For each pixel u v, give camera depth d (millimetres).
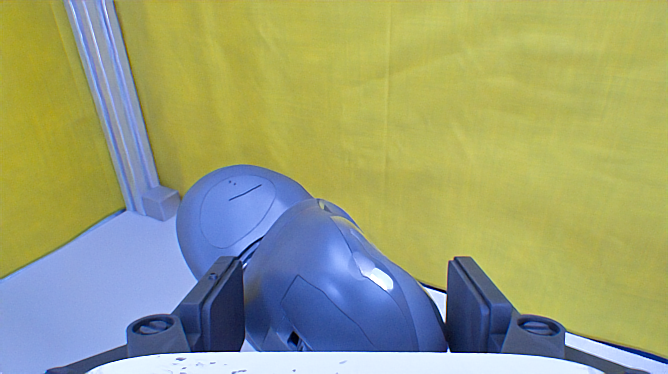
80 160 601
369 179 489
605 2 320
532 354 92
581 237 406
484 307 112
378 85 433
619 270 401
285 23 455
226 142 569
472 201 443
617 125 351
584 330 443
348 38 424
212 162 601
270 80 494
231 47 501
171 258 571
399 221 498
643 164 352
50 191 567
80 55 558
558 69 350
